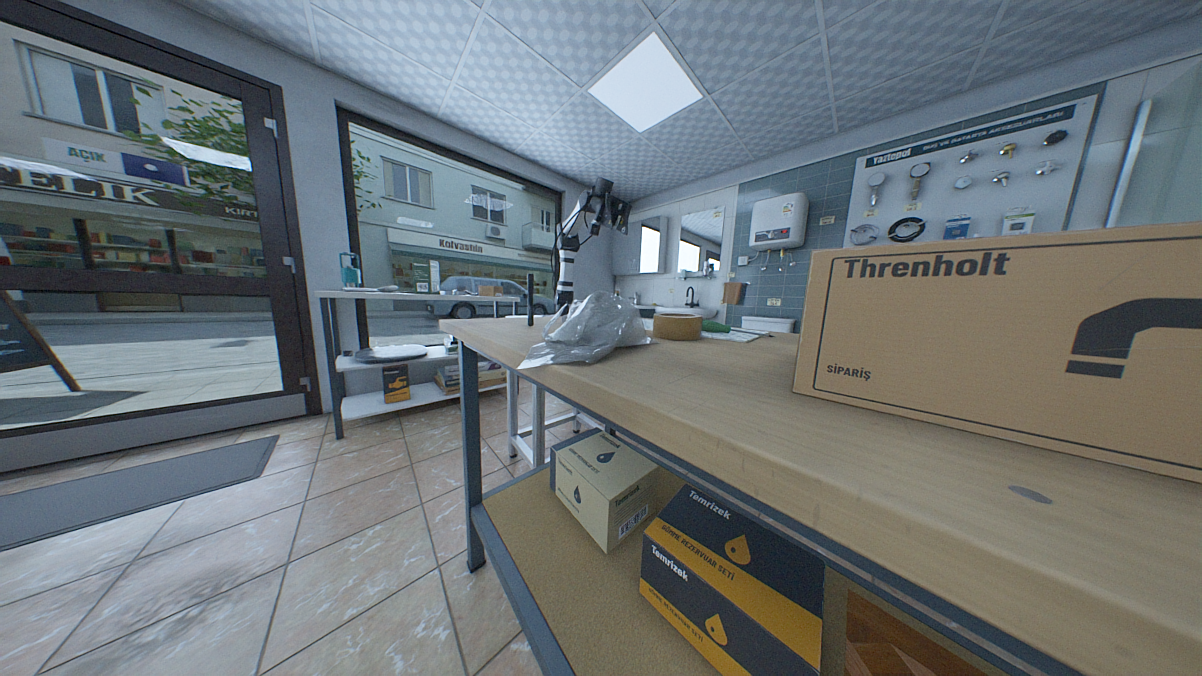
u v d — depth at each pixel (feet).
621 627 1.605
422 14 4.025
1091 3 3.548
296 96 4.883
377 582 2.437
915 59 4.437
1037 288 0.462
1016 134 4.365
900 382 0.583
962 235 4.758
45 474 3.608
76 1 3.505
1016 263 0.474
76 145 3.624
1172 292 0.389
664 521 1.826
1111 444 0.428
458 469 4.040
